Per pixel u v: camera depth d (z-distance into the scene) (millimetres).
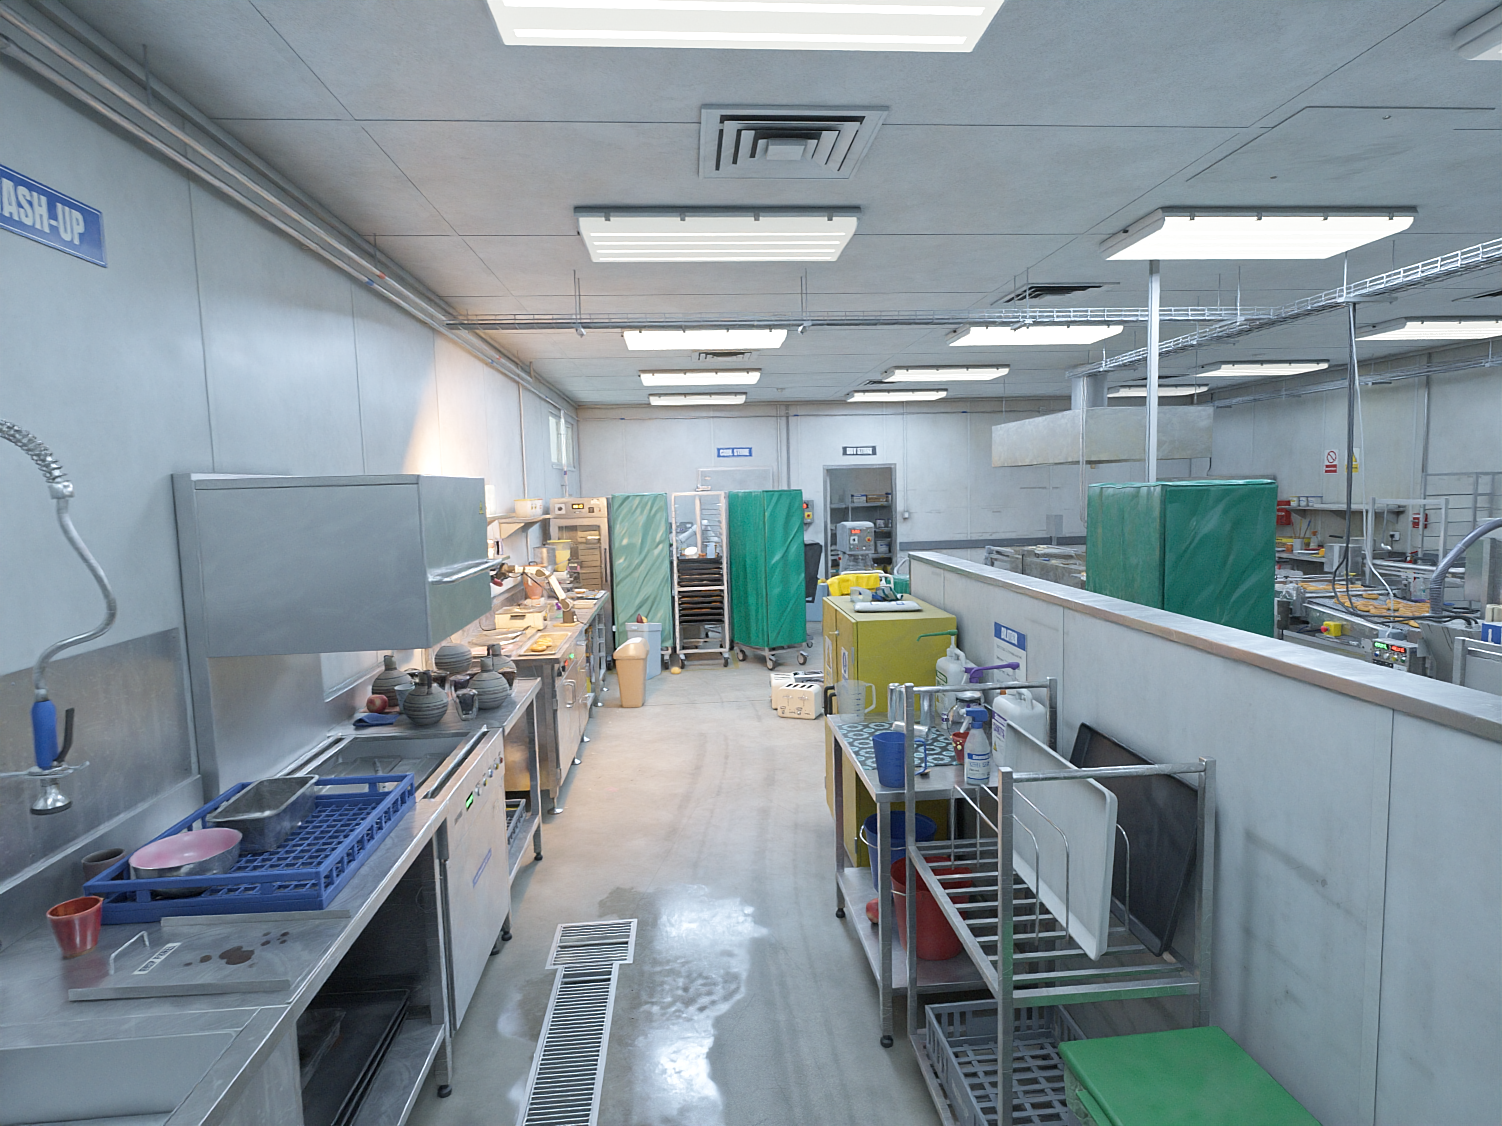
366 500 2408
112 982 1591
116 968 1638
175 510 2391
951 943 2812
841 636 3796
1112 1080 1607
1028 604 2867
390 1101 2181
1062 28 2195
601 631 7552
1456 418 7968
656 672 8144
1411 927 1365
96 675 2046
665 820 4579
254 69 2293
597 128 2724
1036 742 2208
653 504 8255
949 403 11804
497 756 3177
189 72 2300
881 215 3684
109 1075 1428
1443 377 8090
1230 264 4708
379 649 2450
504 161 2974
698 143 2864
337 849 1949
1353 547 5860
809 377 9123
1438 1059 1323
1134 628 2187
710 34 2018
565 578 7274
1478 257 3619
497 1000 2992
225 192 2623
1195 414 7716
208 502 2372
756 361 7860
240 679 2600
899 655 3550
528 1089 2540
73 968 1649
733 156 2981
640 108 2590
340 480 2397
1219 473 11537
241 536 2388
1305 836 1597
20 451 1841
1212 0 2084
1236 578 3757
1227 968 1848
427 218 3562
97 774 2038
